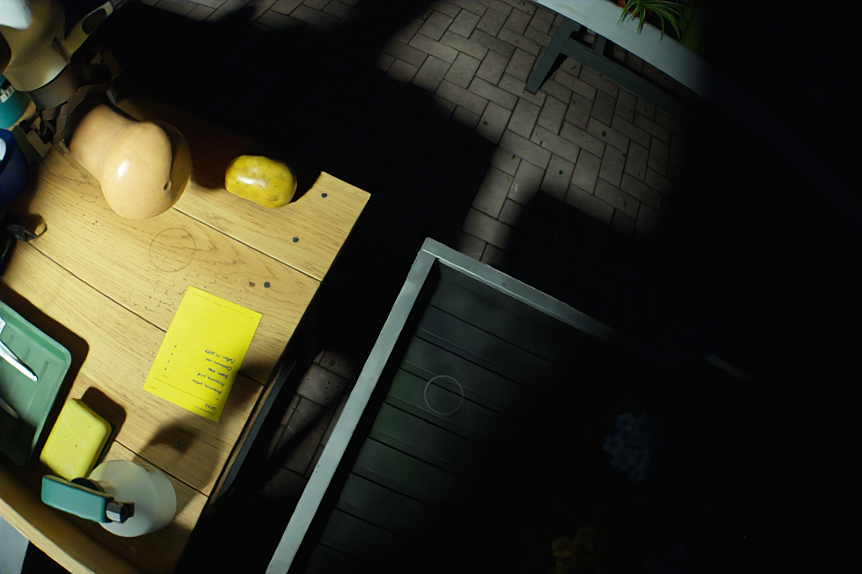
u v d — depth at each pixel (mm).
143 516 429
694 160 2244
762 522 799
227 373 611
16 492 430
